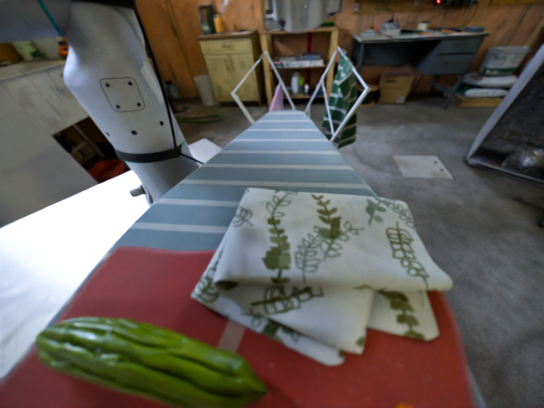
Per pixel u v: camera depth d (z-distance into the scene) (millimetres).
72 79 270
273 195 244
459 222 1257
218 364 125
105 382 123
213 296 178
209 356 128
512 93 1403
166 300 185
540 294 941
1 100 957
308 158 340
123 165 1848
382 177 1609
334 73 2533
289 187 289
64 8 229
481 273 1025
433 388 134
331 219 219
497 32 2322
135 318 175
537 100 1237
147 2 2440
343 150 1926
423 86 2793
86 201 475
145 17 2549
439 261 1083
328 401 133
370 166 1721
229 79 2596
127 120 313
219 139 2223
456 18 2262
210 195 286
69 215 444
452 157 1751
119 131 321
